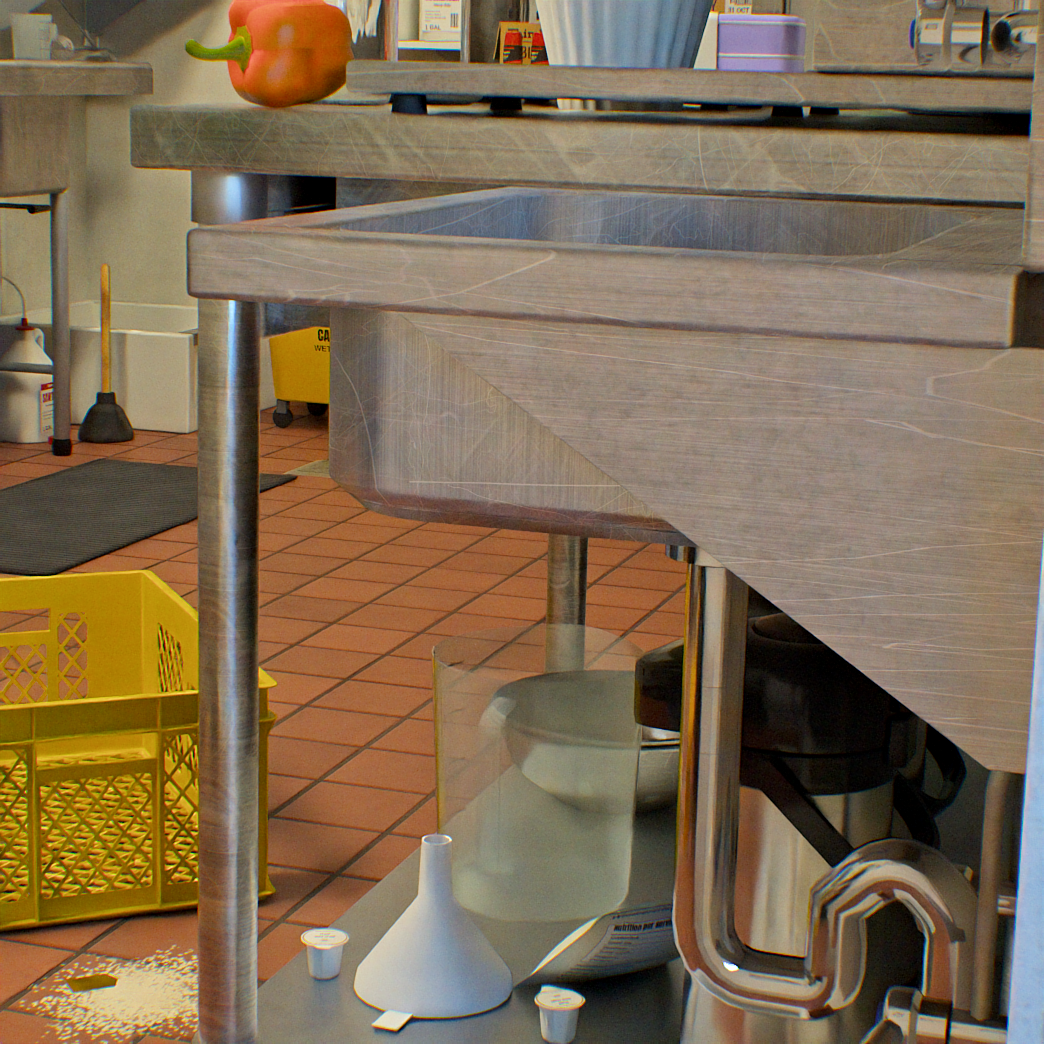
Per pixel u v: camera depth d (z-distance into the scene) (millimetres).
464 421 980
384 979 1666
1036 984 819
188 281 970
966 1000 1127
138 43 6195
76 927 2465
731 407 917
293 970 1730
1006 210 1256
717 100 1348
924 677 912
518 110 1600
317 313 1627
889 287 875
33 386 5450
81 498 4806
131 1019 2234
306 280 952
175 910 2522
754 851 1488
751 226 1283
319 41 1466
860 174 1308
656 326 909
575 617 2293
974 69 1103
